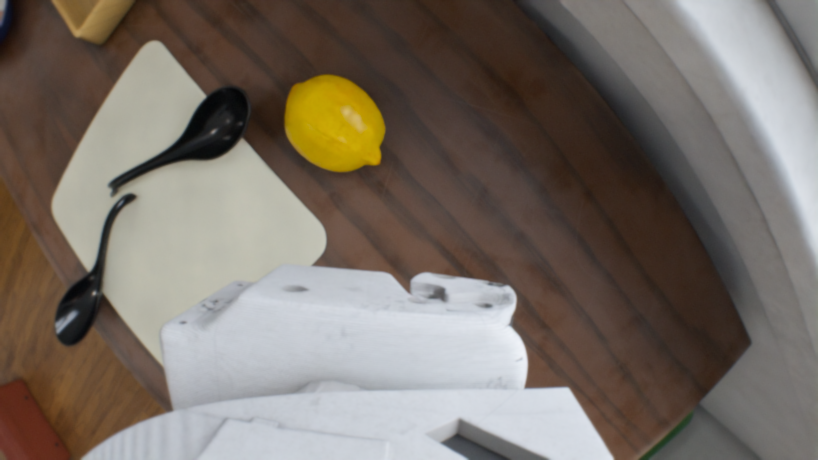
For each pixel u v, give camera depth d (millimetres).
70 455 1274
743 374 414
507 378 55
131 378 1176
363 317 55
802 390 234
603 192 256
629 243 261
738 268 274
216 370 56
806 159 104
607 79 269
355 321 55
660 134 260
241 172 257
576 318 270
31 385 1224
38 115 253
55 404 1230
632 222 259
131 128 253
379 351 55
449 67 247
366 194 260
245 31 244
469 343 55
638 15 119
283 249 264
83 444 1258
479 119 251
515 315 270
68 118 253
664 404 281
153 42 243
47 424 1239
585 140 251
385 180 258
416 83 249
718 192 211
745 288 281
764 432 459
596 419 283
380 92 250
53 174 261
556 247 262
